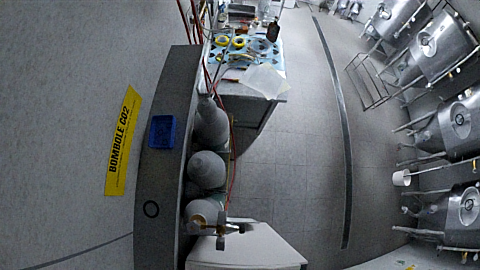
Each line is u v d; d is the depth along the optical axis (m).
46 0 0.063
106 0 0.174
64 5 0.097
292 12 2.673
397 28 1.494
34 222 0.094
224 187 1.778
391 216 1.643
